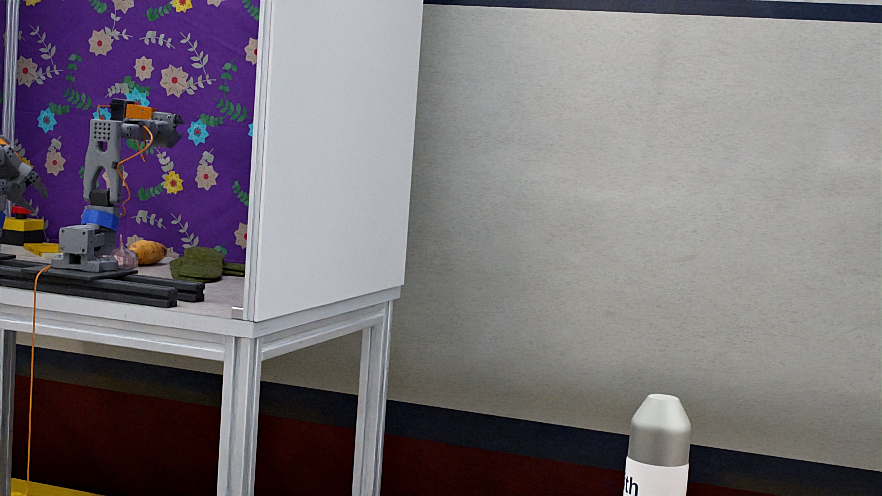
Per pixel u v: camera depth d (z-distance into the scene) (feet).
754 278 8.070
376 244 7.807
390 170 7.897
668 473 1.736
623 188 8.222
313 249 6.983
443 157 8.594
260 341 6.622
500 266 8.629
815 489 8.512
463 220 8.637
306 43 6.654
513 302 8.674
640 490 1.747
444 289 8.822
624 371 8.576
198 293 6.956
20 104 9.233
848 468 8.337
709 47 7.920
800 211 7.885
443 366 9.053
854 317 7.931
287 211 6.645
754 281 8.075
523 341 8.750
